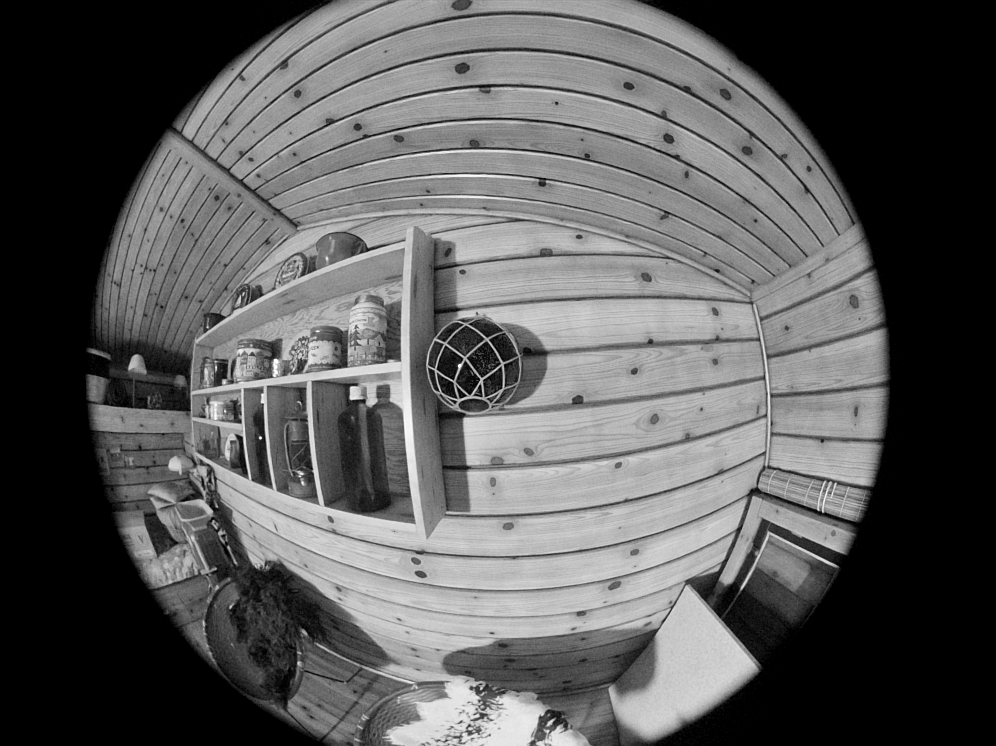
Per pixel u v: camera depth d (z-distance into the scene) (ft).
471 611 1.767
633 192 1.386
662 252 1.862
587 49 0.361
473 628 1.732
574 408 1.899
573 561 1.725
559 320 1.972
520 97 0.847
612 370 1.872
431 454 1.756
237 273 2.539
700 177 0.899
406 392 1.521
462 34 0.370
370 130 1.145
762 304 1.515
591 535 1.737
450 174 1.720
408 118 1.069
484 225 2.207
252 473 1.737
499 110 0.982
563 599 1.675
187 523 1.195
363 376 1.671
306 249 2.535
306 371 2.231
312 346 1.752
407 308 1.582
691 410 1.729
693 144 0.682
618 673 1.280
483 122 1.108
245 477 1.742
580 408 1.887
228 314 2.741
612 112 0.767
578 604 1.642
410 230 1.659
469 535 1.874
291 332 2.329
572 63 0.497
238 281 2.682
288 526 2.132
